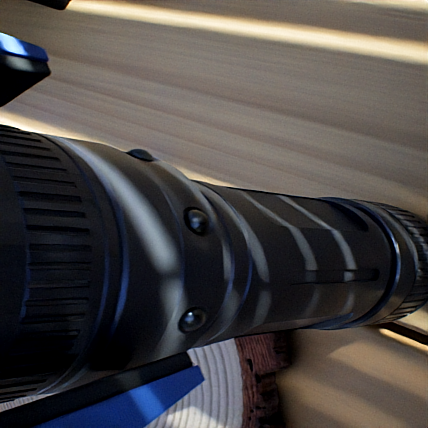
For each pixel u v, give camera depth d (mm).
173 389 67
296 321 111
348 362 150
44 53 79
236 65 174
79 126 207
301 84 163
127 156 79
